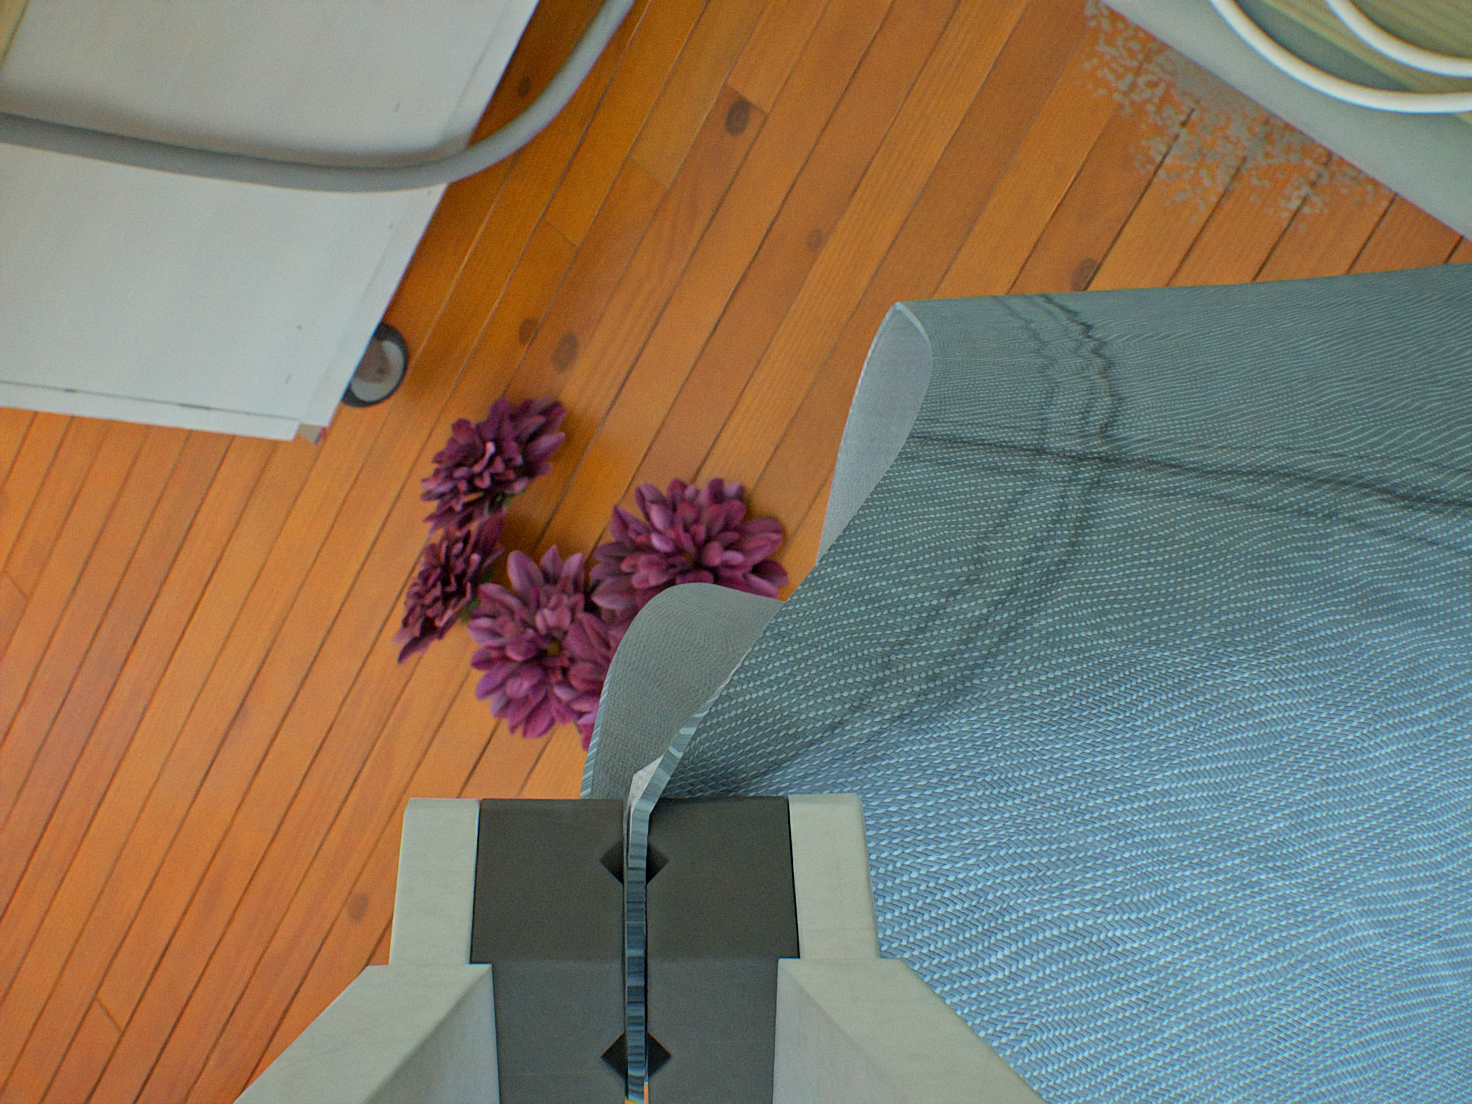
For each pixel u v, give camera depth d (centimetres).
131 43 161.7
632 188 190.1
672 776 17.1
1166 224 160.9
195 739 219.0
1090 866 20.6
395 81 177.9
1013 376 27.6
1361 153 62.0
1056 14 167.0
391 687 203.8
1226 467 24.4
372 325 191.9
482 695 189.0
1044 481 23.1
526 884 16.0
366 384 201.2
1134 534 22.4
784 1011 15.6
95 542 229.5
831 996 15.2
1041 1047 21.1
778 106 181.6
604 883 16.0
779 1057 15.9
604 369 190.9
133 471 226.5
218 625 217.9
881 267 175.0
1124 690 20.6
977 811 19.6
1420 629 23.3
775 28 182.2
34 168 162.5
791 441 179.2
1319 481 24.5
